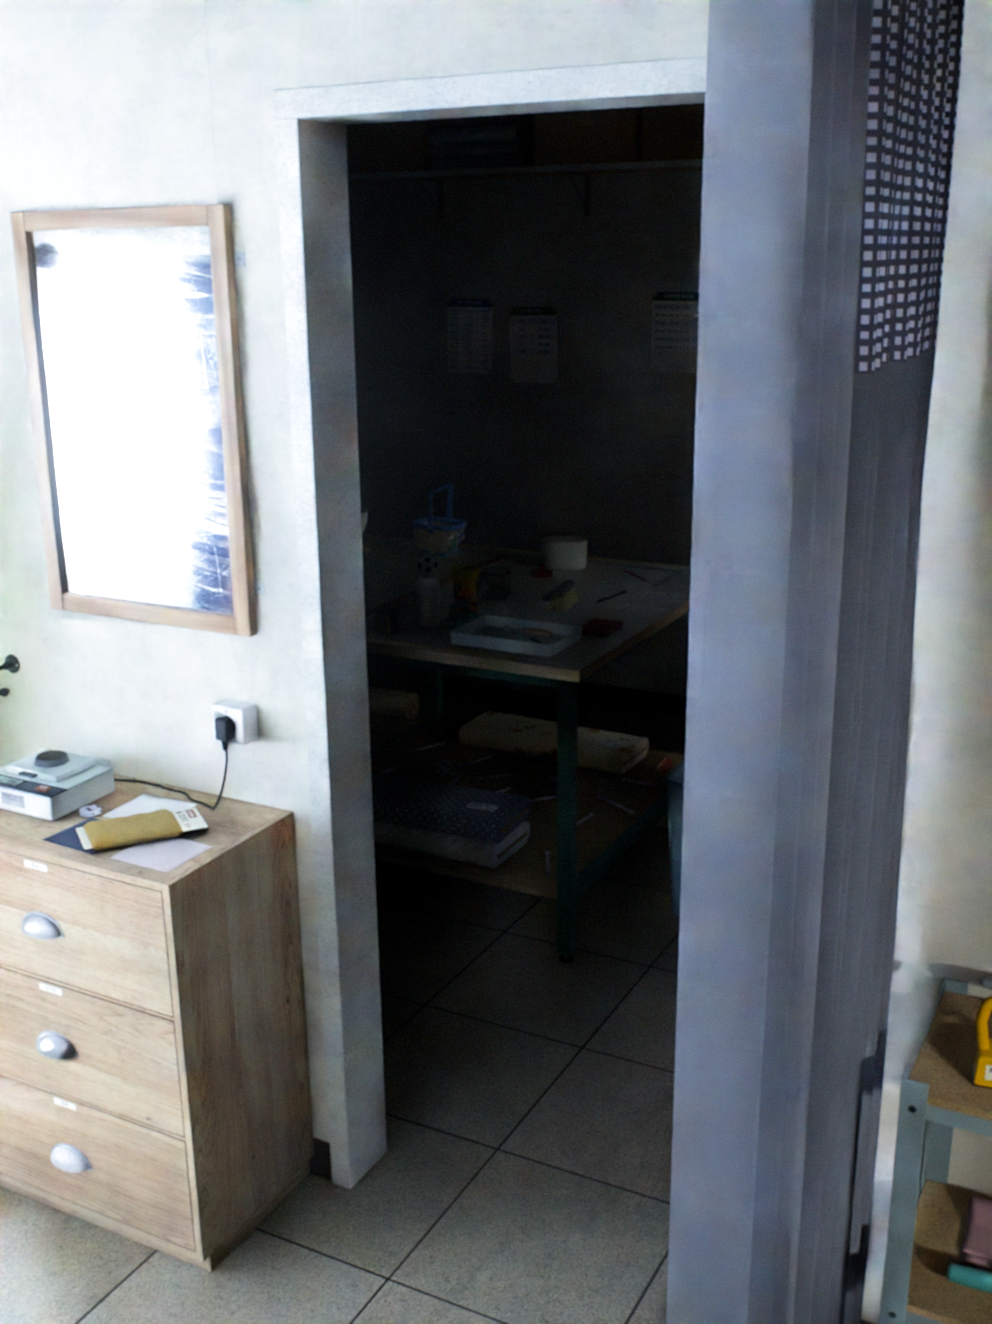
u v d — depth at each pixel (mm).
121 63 2368
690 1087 1431
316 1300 2519
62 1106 2621
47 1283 2565
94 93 2412
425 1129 3013
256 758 2641
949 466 1904
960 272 1831
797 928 1514
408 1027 3411
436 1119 3047
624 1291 2533
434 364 5753
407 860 3874
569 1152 2930
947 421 1889
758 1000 1398
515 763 4594
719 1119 1439
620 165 4855
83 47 2397
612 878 4206
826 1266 1968
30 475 2725
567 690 3484
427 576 3783
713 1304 1505
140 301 2469
